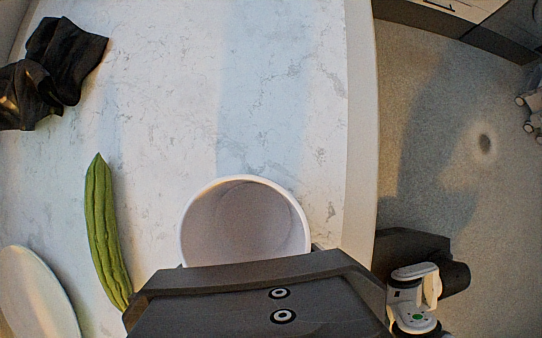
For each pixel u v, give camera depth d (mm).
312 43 262
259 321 68
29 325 228
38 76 187
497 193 1153
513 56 1143
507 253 1129
